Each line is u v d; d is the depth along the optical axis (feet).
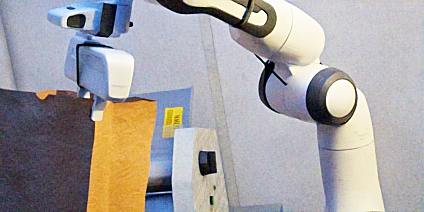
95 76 4.875
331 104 5.436
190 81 8.813
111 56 4.743
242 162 8.926
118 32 4.891
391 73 8.429
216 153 8.208
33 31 8.986
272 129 8.782
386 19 8.311
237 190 9.011
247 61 8.657
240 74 8.702
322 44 5.606
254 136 8.835
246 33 5.178
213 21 8.619
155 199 7.661
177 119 8.161
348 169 5.847
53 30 8.943
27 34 9.006
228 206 8.456
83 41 5.063
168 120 8.178
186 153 7.413
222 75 8.738
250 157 8.897
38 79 9.107
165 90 8.885
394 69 8.414
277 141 8.804
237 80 8.723
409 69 8.388
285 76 5.670
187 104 8.249
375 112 8.551
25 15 8.958
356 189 5.860
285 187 8.909
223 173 8.993
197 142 7.572
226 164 8.953
